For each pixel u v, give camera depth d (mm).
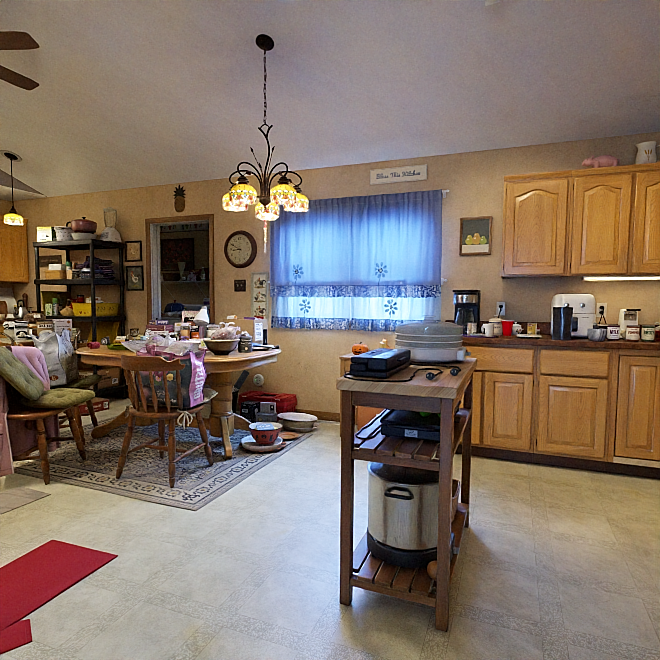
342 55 3093
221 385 3643
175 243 7516
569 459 3273
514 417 3303
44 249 5834
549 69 2992
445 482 1605
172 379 2941
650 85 3013
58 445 3371
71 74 3596
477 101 3336
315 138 3976
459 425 2032
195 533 2317
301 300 4495
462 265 3967
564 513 2570
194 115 3885
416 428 1742
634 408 3047
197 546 2196
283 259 4465
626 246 3235
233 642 1582
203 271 7093
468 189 3911
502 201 3818
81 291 5642
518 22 2704
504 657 1525
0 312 5681
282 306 4554
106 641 1582
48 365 3487
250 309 4774
